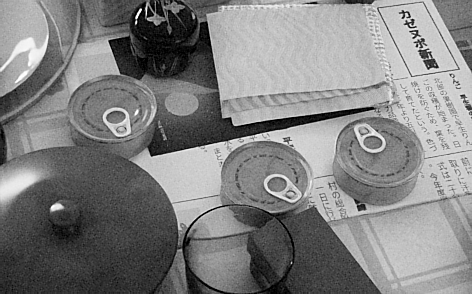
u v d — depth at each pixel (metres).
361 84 1.227
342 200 1.160
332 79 1.229
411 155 1.162
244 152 1.150
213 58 1.271
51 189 1.050
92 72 1.248
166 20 1.208
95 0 1.294
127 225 1.032
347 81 1.229
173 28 1.202
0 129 1.110
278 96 1.217
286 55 1.247
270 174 1.138
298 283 1.033
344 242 1.129
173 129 1.204
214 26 1.269
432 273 1.112
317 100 1.220
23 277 0.993
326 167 1.185
